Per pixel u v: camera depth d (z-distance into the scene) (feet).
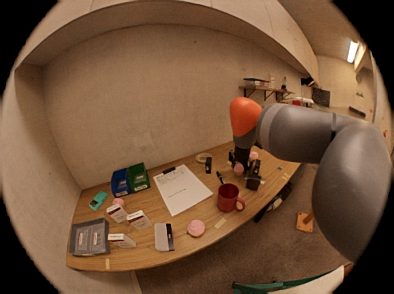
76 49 0.705
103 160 1.793
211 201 1.499
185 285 1.440
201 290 1.283
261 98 3.100
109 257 0.662
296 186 3.740
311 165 4.544
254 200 1.380
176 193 1.681
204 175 2.015
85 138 1.473
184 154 2.611
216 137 2.844
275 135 0.614
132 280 1.227
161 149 2.309
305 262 0.969
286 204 3.179
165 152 2.376
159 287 1.312
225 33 1.782
